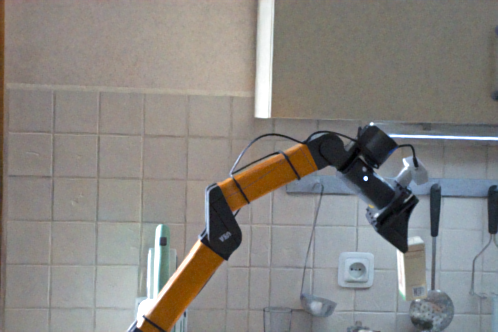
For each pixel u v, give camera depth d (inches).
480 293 85.00
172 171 83.03
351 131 84.16
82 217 82.58
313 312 81.84
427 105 71.35
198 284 67.08
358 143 67.18
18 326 82.69
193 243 83.55
